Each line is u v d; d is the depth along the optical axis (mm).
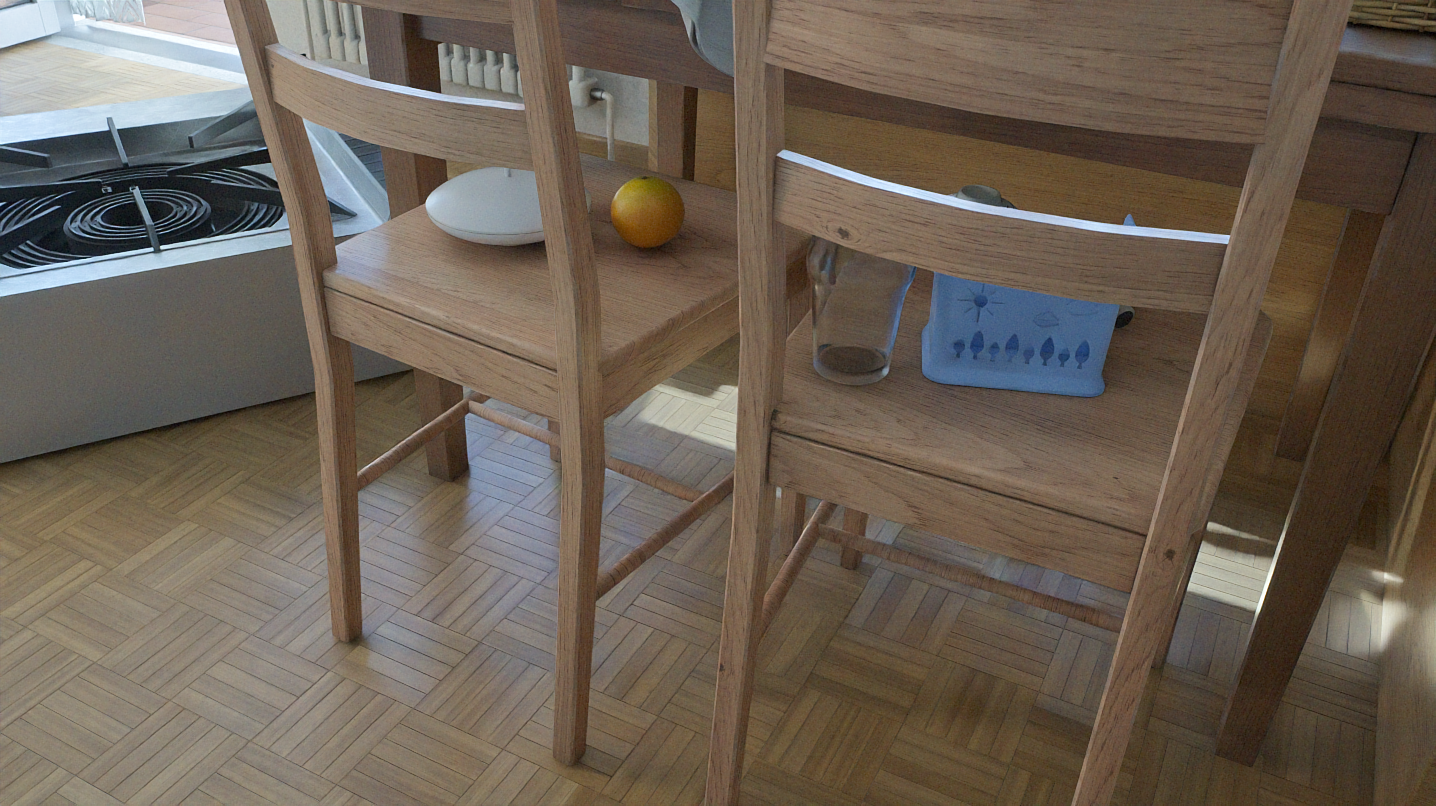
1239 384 1022
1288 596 1135
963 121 1082
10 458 1642
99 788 1186
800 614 1438
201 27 3672
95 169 2067
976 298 1017
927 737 1276
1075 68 667
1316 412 1707
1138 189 1787
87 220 1874
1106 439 941
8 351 1574
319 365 1220
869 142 1955
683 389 1884
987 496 906
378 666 1343
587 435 1053
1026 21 664
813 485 977
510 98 2792
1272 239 694
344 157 1940
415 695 1307
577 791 1201
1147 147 1017
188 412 1740
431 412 1597
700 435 1771
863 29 715
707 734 1271
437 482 1650
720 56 1076
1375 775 1237
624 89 2635
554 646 1379
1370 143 935
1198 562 1545
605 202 1333
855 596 1469
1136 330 1103
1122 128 674
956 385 1007
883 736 1275
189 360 1703
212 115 2165
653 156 2152
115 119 2140
